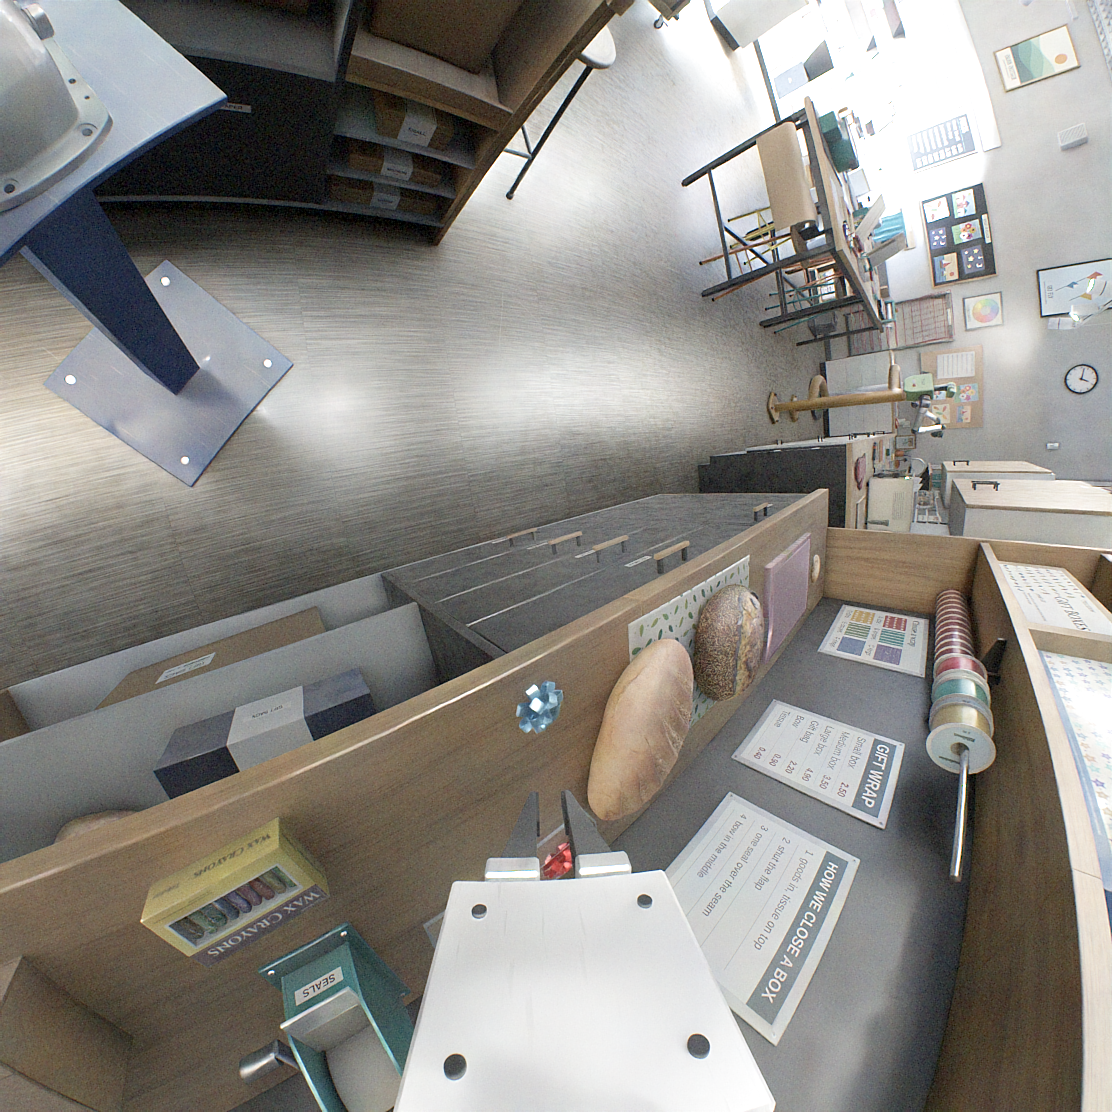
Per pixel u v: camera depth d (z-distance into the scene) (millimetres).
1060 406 2323
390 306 1017
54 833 322
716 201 1782
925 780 475
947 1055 153
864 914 328
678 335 1960
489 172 1130
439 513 1215
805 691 797
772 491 1855
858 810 470
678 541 847
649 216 1720
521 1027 66
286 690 562
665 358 1897
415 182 776
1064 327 1908
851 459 1485
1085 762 212
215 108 192
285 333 853
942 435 3164
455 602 665
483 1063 56
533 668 388
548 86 529
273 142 518
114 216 529
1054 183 1652
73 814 344
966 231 2465
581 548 927
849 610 1104
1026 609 491
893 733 596
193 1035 175
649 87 1632
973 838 351
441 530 1226
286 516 927
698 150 2007
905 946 273
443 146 676
